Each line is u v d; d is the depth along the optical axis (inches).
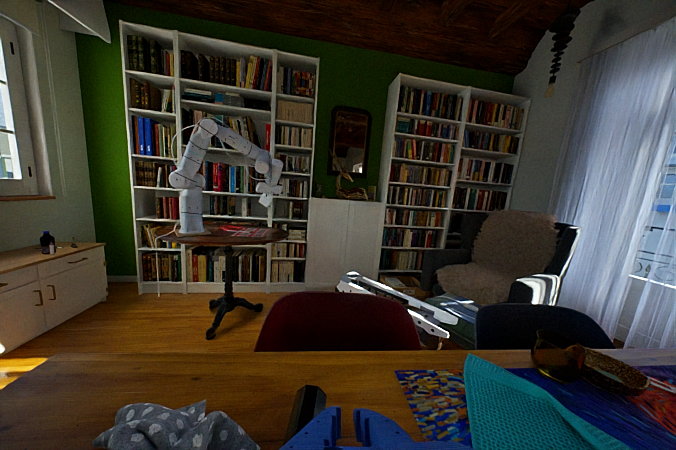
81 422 12.05
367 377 16.49
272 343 24.26
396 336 25.71
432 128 85.39
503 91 98.28
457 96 89.83
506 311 27.51
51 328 56.90
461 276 67.20
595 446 12.42
